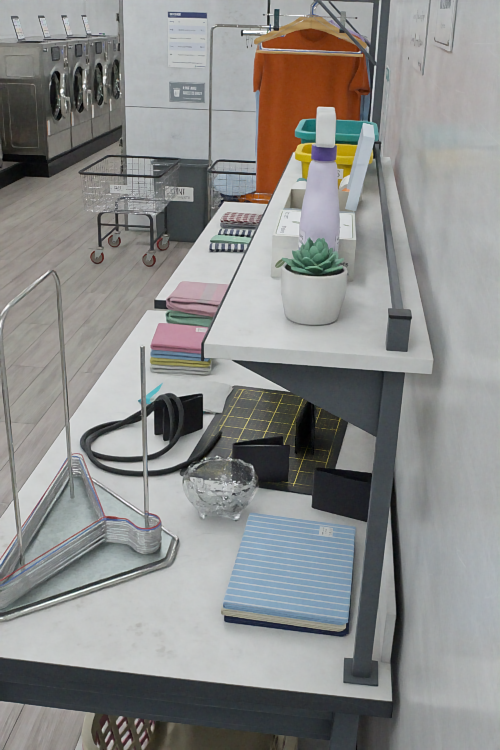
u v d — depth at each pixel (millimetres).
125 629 1249
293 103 3530
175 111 6471
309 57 3442
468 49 942
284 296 1039
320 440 1813
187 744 1768
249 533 1424
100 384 2053
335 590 1297
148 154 6629
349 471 1542
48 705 1315
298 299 1022
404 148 1928
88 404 1949
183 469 1682
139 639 1230
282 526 1449
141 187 6344
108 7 14653
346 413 1020
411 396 1330
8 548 1425
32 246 6379
